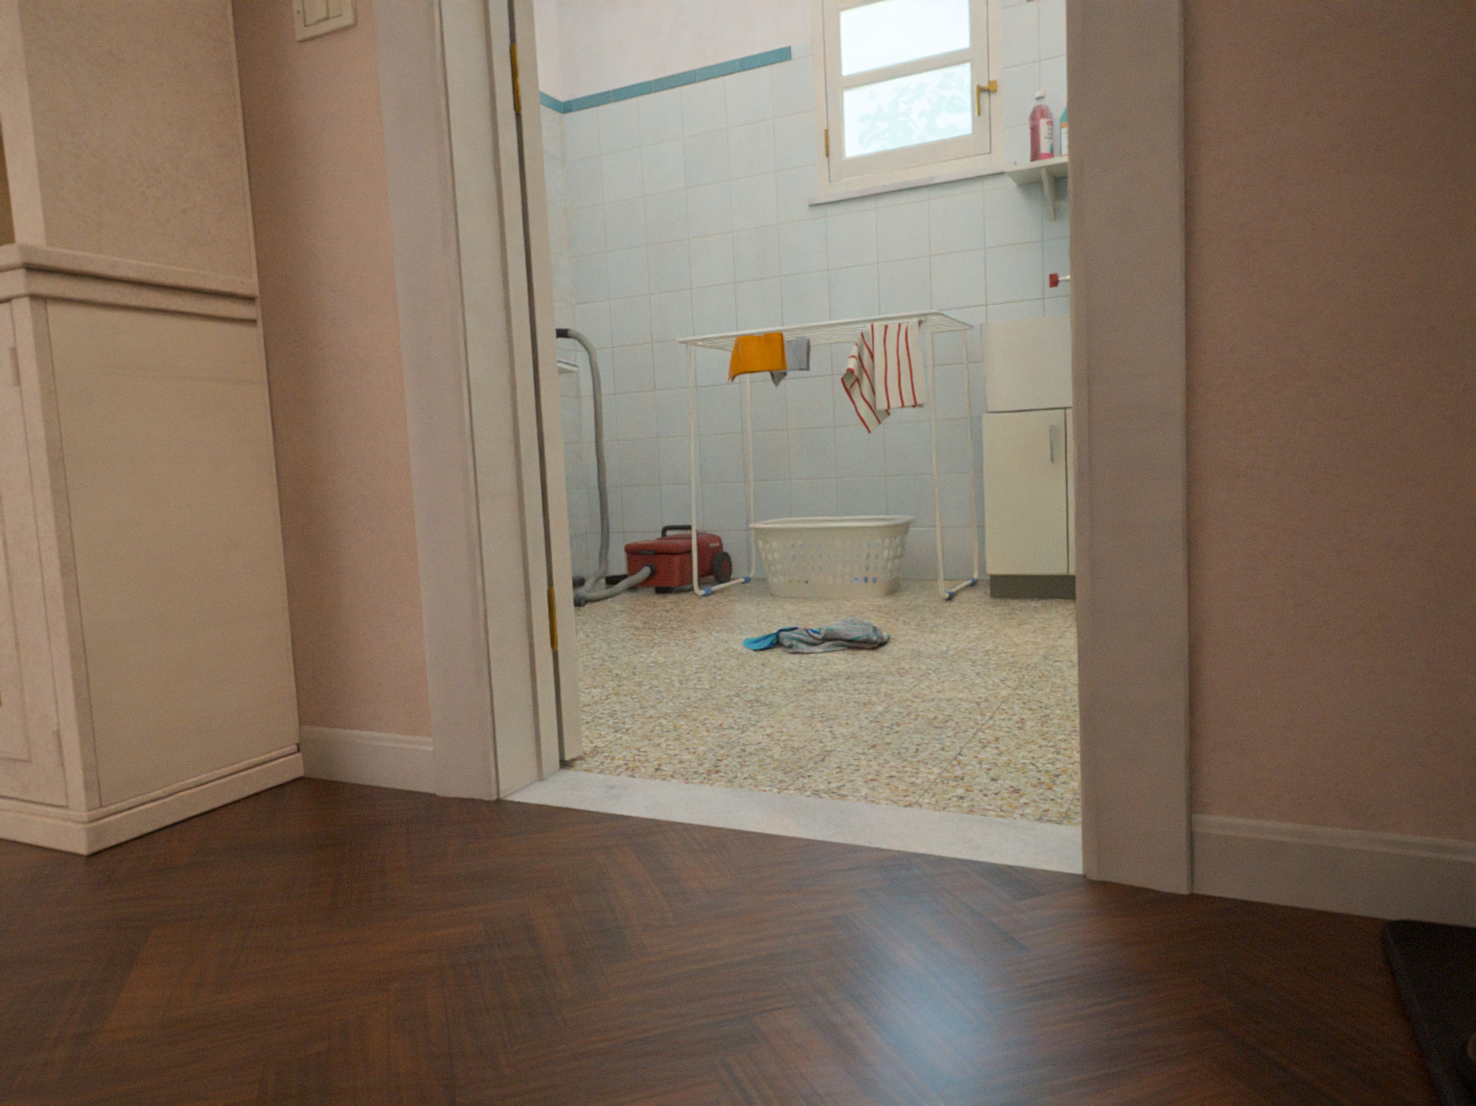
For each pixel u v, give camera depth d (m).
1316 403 1.025
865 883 1.179
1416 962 0.942
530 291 1.641
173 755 1.527
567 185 4.417
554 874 1.252
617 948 1.052
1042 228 3.577
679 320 4.245
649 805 1.485
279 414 1.675
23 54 1.349
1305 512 1.039
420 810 1.517
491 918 1.138
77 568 1.403
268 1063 0.879
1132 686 1.118
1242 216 1.037
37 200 1.368
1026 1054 0.835
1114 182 1.075
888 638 2.673
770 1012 0.916
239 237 1.632
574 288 4.456
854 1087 0.803
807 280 3.979
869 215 3.844
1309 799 1.065
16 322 1.367
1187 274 1.064
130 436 1.470
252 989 1.009
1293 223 1.018
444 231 1.472
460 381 1.489
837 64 3.839
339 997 0.984
